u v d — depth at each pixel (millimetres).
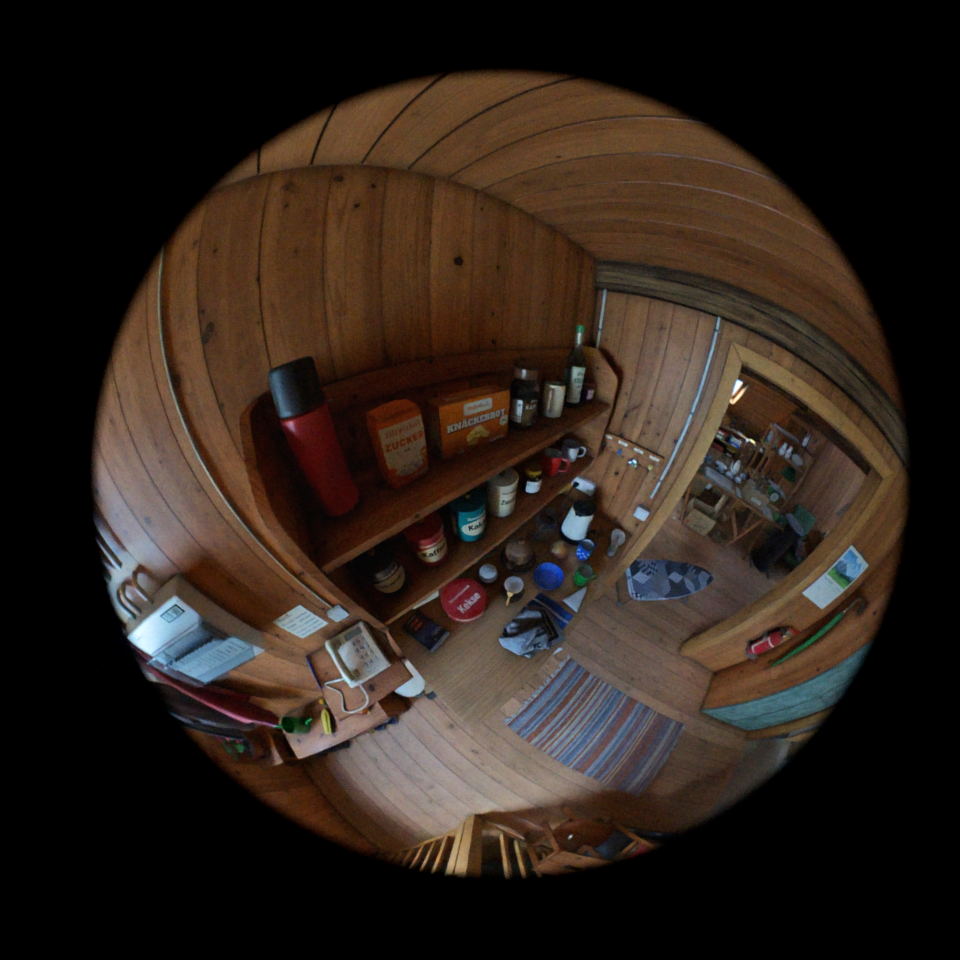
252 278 113
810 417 1259
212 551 200
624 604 1649
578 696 1051
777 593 535
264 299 153
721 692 633
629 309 725
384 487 399
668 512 985
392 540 622
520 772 582
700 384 652
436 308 395
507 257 421
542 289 563
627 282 633
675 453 856
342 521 323
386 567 414
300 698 479
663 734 618
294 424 209
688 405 740
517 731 858
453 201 242
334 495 293
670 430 848
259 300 147
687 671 1008
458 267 365
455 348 485
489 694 580
